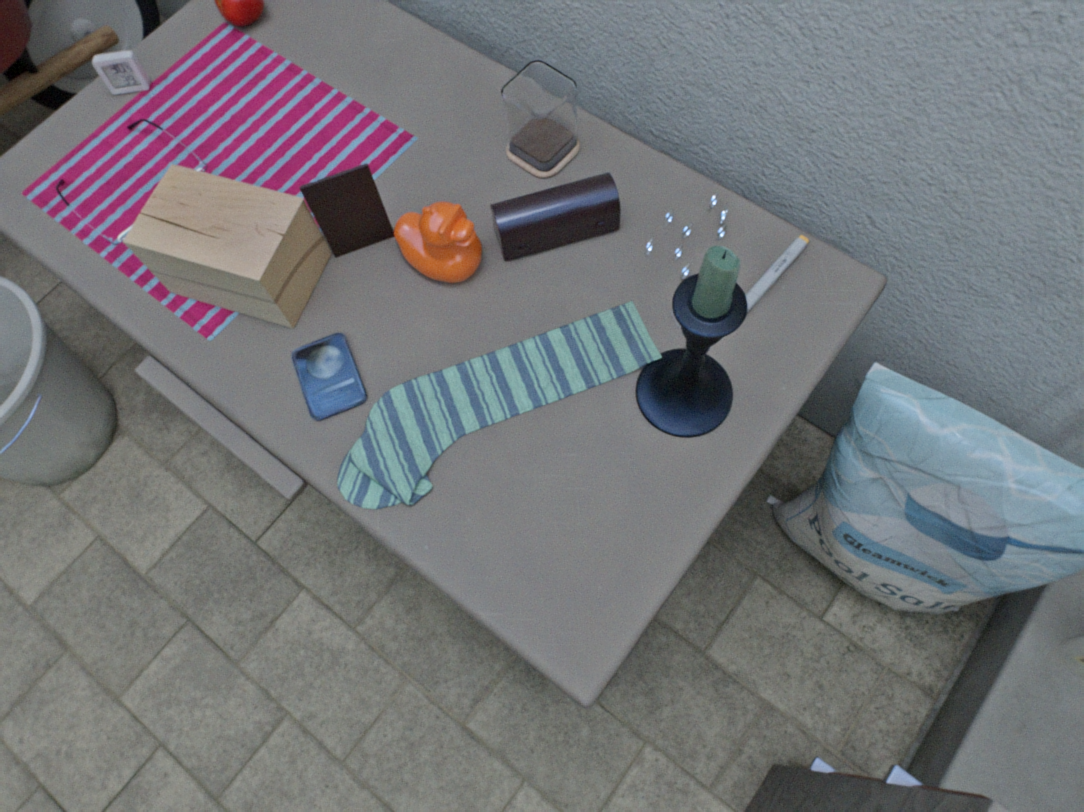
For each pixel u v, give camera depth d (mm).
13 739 1211
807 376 783
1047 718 1013
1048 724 1011
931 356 1004
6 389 1405
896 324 999
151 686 1230
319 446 784
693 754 1148
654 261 845
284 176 919
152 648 1253
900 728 1145
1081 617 1059
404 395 798
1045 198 727
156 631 1263
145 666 1246
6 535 1341
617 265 846
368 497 758
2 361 1368
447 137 928
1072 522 774
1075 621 1057
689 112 942
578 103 1068
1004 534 828
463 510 749
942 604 1048
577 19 942
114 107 978
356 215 824
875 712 1155
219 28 1020
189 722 1206
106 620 1275
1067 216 727
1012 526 816
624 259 848
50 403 1200
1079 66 619
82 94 990
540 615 707
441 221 776
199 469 1368
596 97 1033
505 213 809
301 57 993
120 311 860
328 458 778
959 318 919
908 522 927
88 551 1322
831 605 1220
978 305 884
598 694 682
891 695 1163
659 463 756
